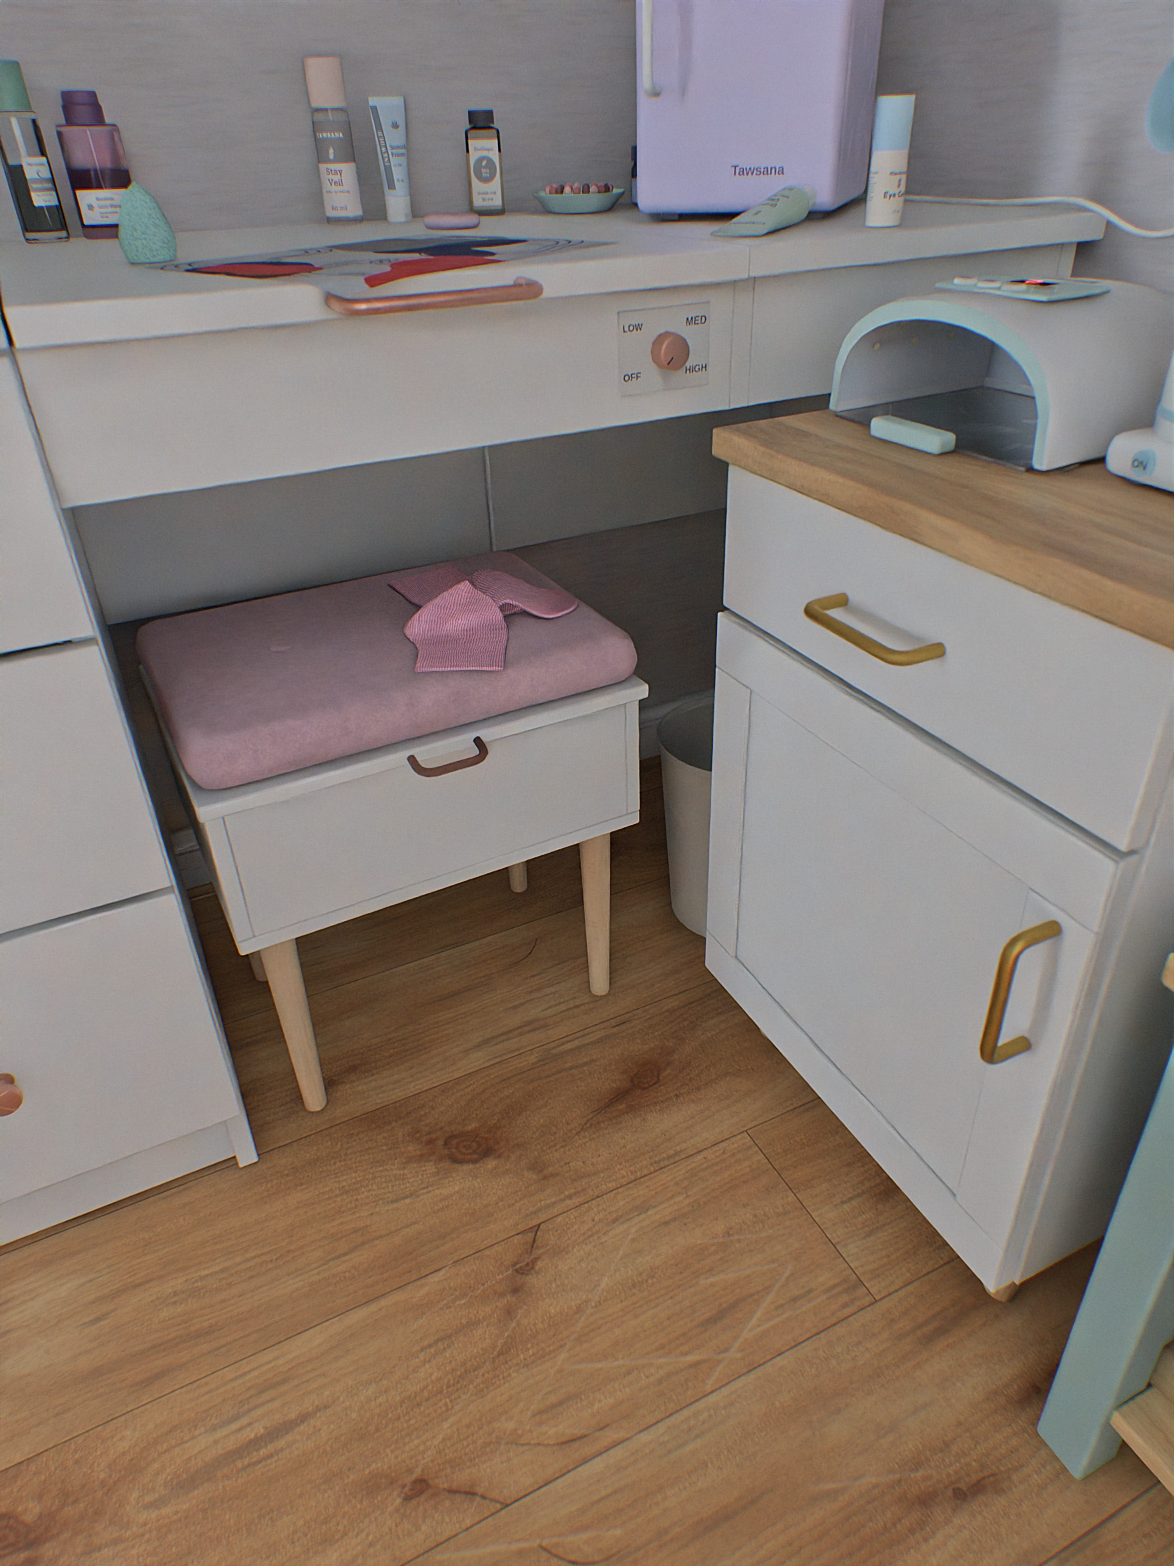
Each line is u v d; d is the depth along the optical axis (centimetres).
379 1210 96.5
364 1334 86.7
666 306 79.0
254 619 99.7
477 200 109.4
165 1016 86.4
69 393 64.6
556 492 128.6
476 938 128.4
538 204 117.9
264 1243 94.0
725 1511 75.1
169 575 112.9
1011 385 85.8
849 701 75.1
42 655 69.4
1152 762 54.3
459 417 76.0
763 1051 111.5
